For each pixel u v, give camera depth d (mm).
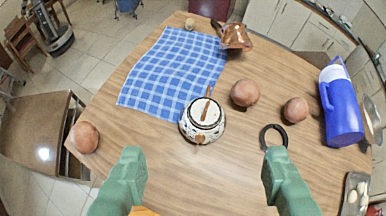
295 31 1579
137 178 79
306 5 1213
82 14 2086
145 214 365
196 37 511
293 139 357
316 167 318
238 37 387
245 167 314
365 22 993
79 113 1002
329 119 337
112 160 291
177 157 314
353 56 1448
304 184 60
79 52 1548
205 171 304
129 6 1659
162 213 250
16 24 645
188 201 269
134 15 1837
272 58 507
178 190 279
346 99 294
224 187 290
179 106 373
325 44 1449
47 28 1096
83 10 2180
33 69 1353
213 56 470
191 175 297
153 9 2119
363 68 1199
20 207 438
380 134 290
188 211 258
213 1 1645
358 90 1281
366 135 311
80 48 1586
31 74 1305
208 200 273
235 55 486
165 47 468
